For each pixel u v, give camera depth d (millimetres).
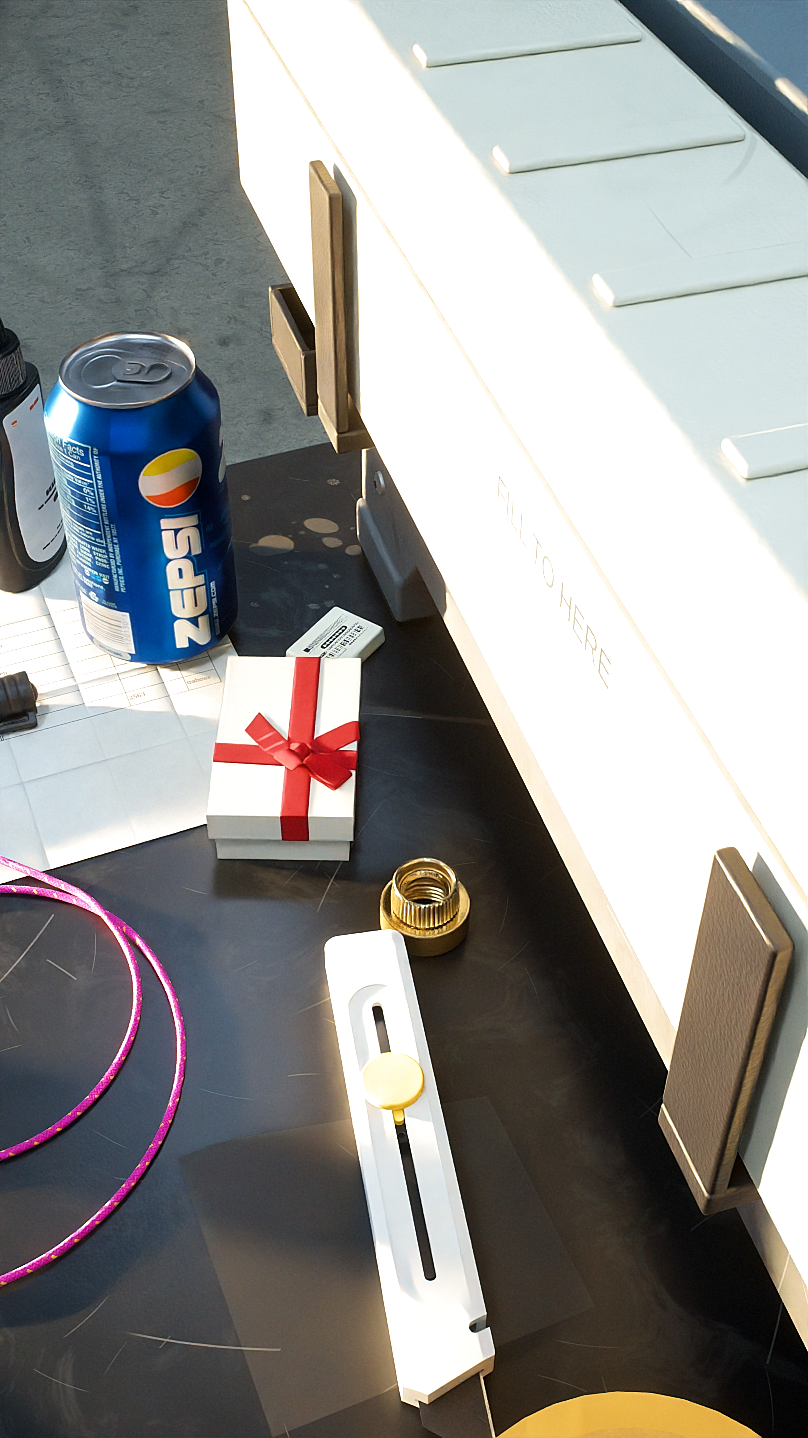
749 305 238
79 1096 496
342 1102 494
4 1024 515
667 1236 463
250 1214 468
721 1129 230
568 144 272
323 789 554
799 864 200
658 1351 439
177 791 586
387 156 312
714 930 217
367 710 618
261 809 547
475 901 551
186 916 546
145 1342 440
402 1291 437
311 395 489
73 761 597
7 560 651
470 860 564
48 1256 455
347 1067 489
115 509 571
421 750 603
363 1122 475
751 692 203
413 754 601
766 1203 235
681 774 232
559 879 558
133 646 618
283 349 506
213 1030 513
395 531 628
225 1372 434
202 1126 488
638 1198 472
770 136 290
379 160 318
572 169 269
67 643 644
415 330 319
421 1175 463
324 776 554
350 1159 480
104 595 604
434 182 287
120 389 560
